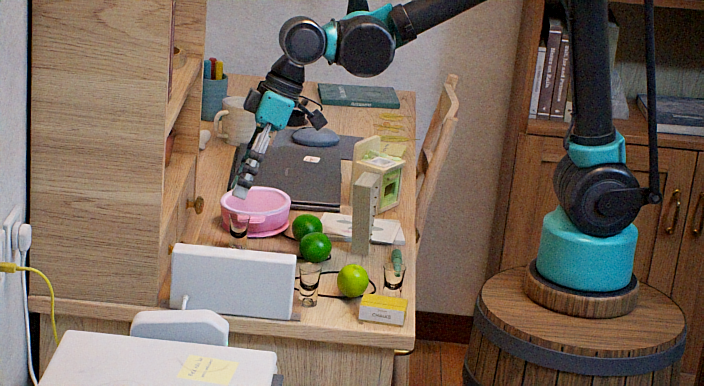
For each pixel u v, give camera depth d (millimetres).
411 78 3983
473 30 3924
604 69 2556
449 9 2490
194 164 2935
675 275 3786
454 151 4054
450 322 4235
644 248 3771
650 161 2570
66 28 2364
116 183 2459
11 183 2372
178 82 2713
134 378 2211
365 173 2791
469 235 4144
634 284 2711
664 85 3933
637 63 3915
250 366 2275
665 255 3767
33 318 2641
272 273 2501
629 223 2635
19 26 2320
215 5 3939
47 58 2385
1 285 2333
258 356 2307
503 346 2623
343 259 2793
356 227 2788
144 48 2369
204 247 2517
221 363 2275
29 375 2655
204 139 3276
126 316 2546
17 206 2412
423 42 3944
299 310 2578
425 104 4008
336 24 2494
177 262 2504
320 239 2732
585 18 2516
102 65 2384
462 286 4204
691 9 3852
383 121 3561
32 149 2446
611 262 2644
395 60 3967
